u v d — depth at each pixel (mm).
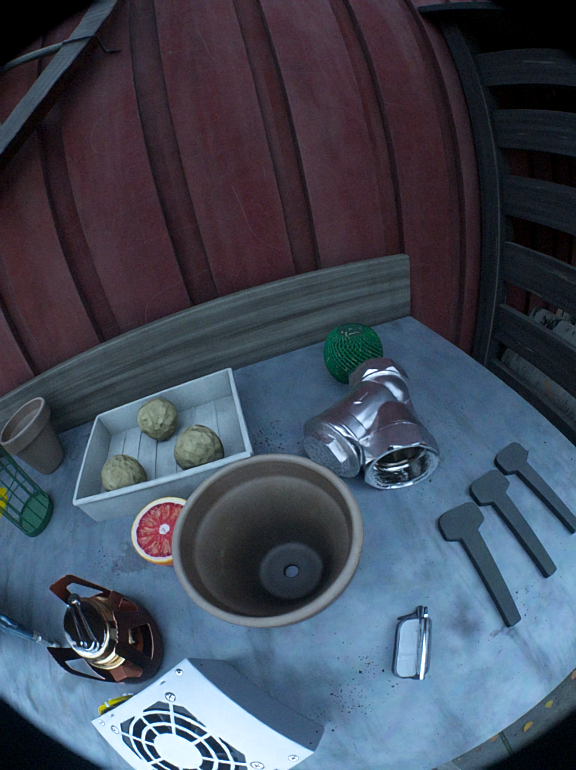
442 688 95
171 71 193
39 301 320
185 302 414
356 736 76
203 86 228
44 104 116
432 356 407
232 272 411
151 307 400
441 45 197
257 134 299
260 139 305
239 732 63
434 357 405
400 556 201
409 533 216
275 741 58
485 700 68
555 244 572
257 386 427
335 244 431
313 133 316
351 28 191
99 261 332
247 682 123
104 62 132
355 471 252
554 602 110
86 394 406
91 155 236
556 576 128
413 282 510
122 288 368
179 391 387
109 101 190
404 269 459
